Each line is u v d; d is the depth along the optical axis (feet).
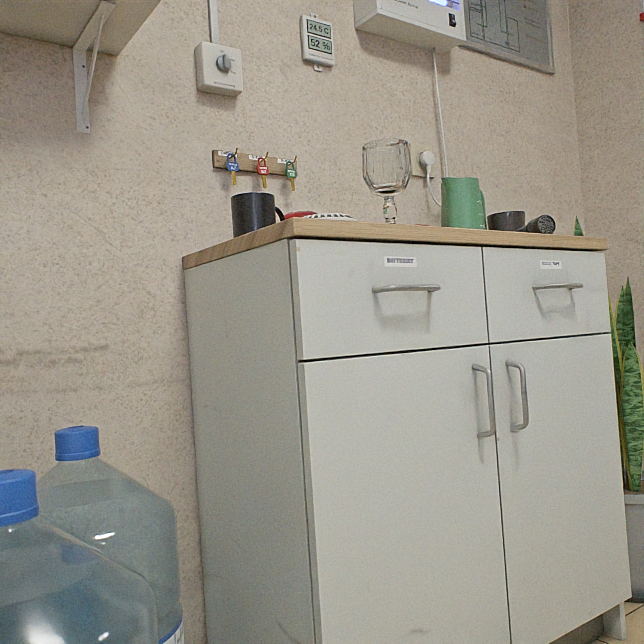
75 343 3.581
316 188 4.632
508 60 6.028
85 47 3.646
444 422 3.405
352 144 4.857
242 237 3.286
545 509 3.867
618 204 6.320
